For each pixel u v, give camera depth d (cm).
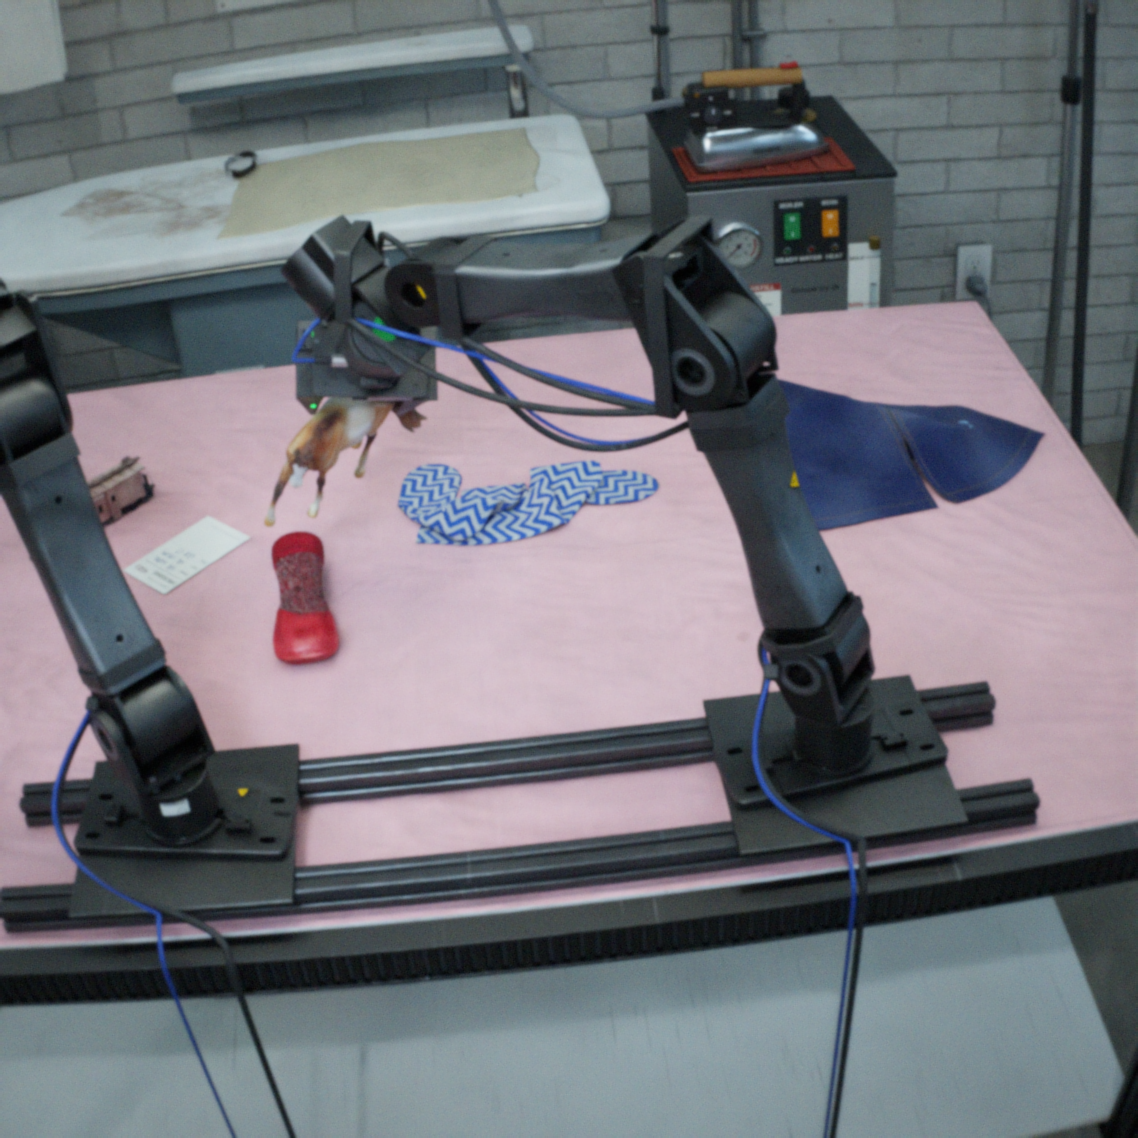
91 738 142.8
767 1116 169.2
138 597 160.8
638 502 169.2
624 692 144.0
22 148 256.4
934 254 291.1
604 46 260.1
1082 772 130.7
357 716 143.5
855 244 230.8
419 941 121.3
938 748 128.2
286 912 123.2
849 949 121.9
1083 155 240.2
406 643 151.9
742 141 222.9
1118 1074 168.1
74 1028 184.0
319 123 262.2
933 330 197.7
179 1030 183.7
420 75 259.4
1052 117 276.1
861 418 175.7
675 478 172.6
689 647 148.7
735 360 109.7
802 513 119.4
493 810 132.6
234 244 211.6
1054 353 270.5
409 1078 176.9
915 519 163.5
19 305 111.3
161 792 121.7
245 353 226.3
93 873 117.8
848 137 236.2
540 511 166.6
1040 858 123.4
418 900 123.6
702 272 112.9
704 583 156.7
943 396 183.9
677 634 150.4
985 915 191.1
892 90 270.3
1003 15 263.1
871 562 157.8
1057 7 262.8
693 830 125.0
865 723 124.5
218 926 123.0
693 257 112.7
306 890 122.0
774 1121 168.5
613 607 154.5
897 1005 180.7
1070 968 182.4
